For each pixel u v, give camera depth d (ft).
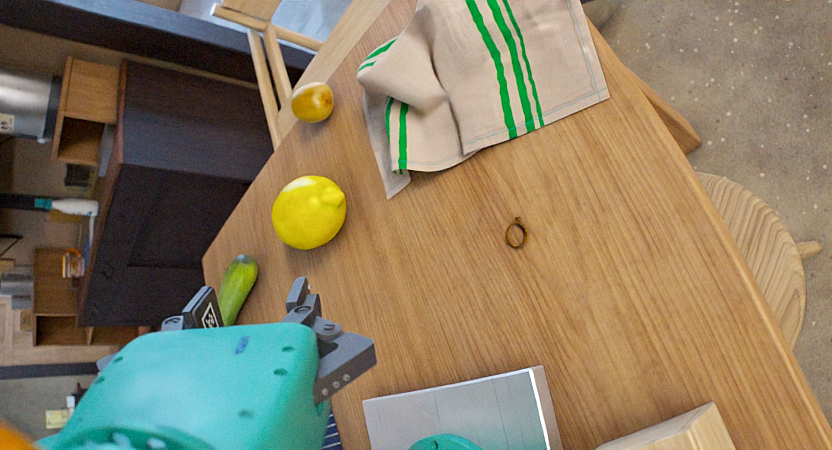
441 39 1.295
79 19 3.881
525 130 1.188
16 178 5.241
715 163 2.899
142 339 0.686
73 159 4.368
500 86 1.254
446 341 1.330
